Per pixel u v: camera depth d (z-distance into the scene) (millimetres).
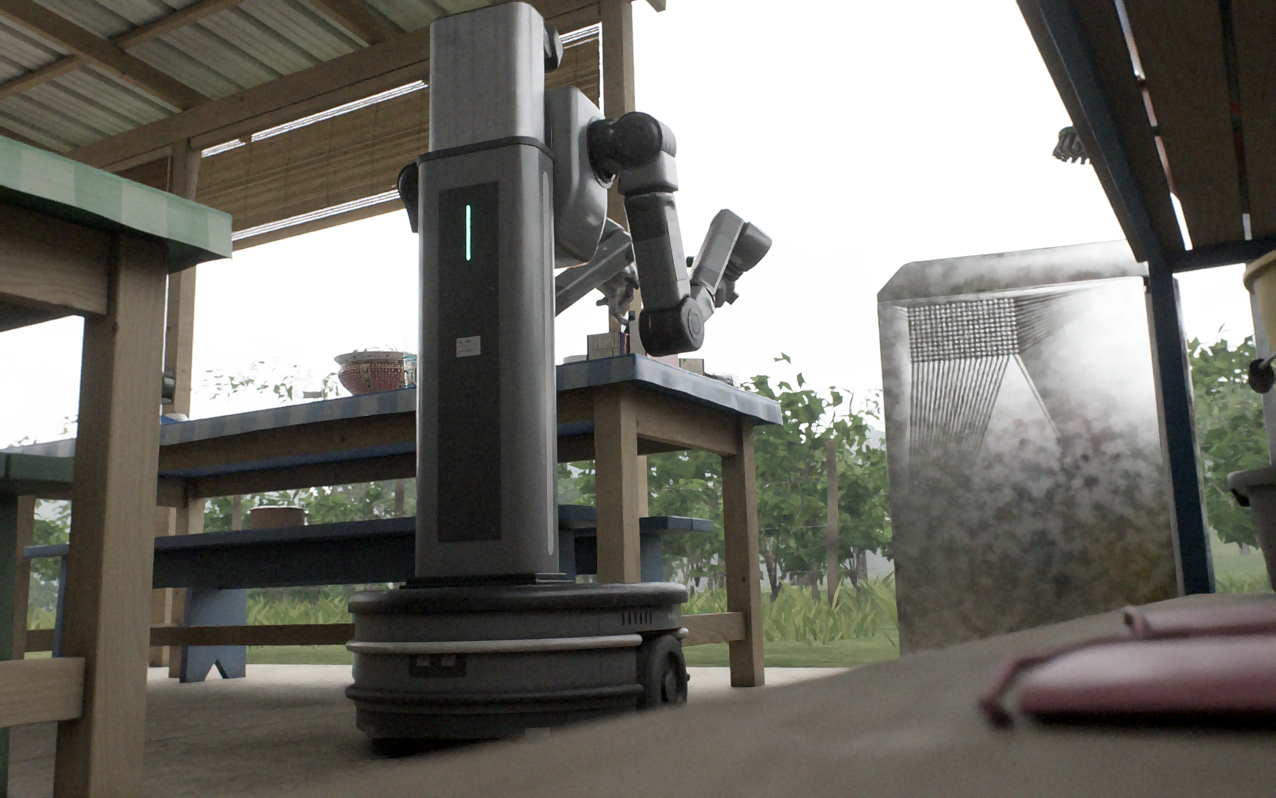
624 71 3920
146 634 1348
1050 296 2414
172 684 3587
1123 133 1201
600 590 1734
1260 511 1147
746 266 2462
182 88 5114
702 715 208
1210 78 1075
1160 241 1570
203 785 1536
